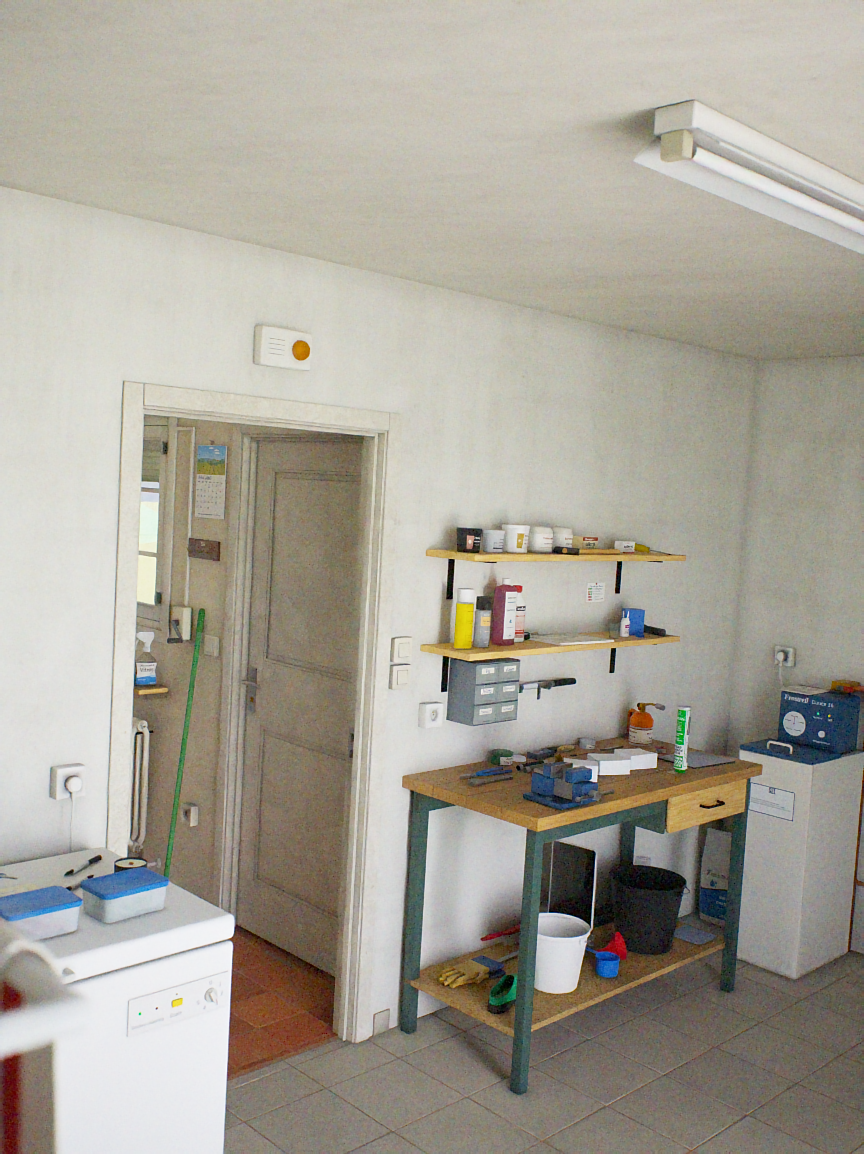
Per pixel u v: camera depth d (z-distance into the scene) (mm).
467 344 3888
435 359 3791
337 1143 3230
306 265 3393
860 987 4501
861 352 4725
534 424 4163
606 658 4595
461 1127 3347
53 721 2970
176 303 3105
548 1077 3664
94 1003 2364
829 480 4932
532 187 2490
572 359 4277
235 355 3251
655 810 3936
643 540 4695
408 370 3713
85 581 2996
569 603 4399
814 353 4834
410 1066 3684
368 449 3723
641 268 3284
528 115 2021
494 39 1692
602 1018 4104
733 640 5252
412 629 3833
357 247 3219
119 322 2995
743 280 3373
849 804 4724
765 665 5158
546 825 3465
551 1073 3691
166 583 4981
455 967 3924
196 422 4821
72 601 2976
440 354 3805
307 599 4401
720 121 1945
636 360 4550
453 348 3844
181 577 4917
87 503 2979
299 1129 3289
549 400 4208
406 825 3899
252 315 3278
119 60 1866
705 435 4938
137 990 2433
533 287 3680
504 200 2613
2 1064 599
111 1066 2406
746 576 5222
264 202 2761
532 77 1837
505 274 3490
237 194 2698
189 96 2023
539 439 4189
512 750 4246
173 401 3113
